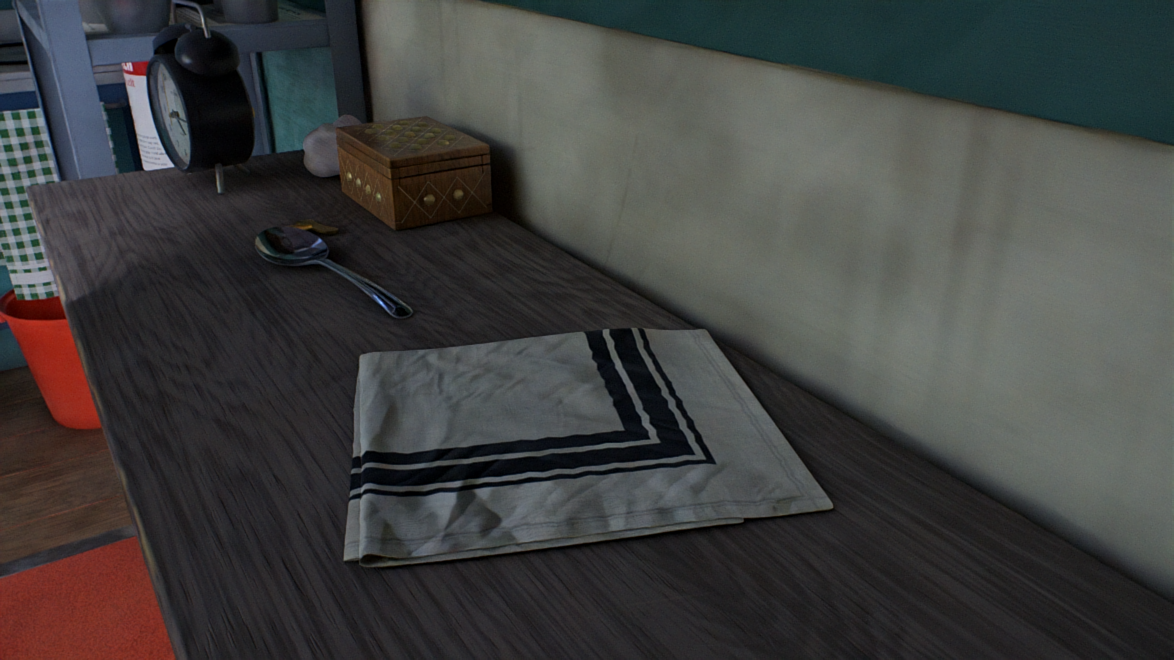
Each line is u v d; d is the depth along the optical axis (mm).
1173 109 339
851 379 525
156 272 689
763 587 380
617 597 375
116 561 1597
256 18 1012
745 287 585
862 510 427
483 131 849
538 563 394
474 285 667
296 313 623
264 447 475
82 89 917
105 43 916
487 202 806
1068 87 369
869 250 492
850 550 401
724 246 594
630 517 415
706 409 504
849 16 452
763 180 549
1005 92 392
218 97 826
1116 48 351
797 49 485
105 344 581
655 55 609
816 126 504
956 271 449
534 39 735
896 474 453
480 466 451
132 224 786
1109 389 397
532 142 776
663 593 377
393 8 961
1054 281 407
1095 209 385
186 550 402
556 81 721
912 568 391
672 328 602
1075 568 391
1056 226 401
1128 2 343
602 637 355
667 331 587
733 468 453
